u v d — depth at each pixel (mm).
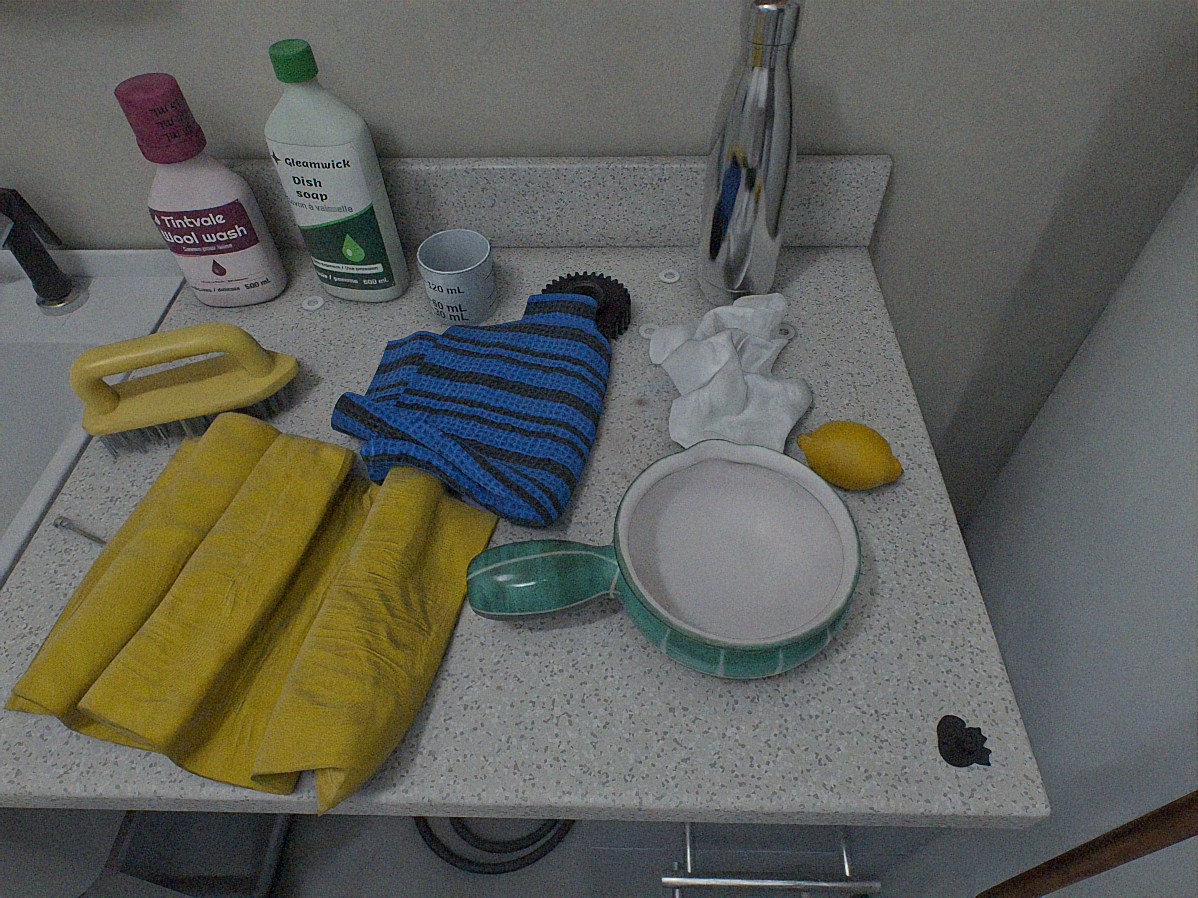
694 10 603
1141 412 495
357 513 549
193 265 669
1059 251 771
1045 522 609
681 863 658
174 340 556
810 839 580
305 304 708
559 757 442
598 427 605
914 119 668
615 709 459
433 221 739
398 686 436
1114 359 537
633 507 474
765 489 523
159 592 475
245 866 1212
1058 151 688
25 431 842
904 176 711
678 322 684
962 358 890
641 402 621
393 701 427
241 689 466
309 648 442
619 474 574
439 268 697
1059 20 602
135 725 423
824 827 550
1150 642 512
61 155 715
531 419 578
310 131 582
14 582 525
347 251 662
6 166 726
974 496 1103
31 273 742
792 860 641
